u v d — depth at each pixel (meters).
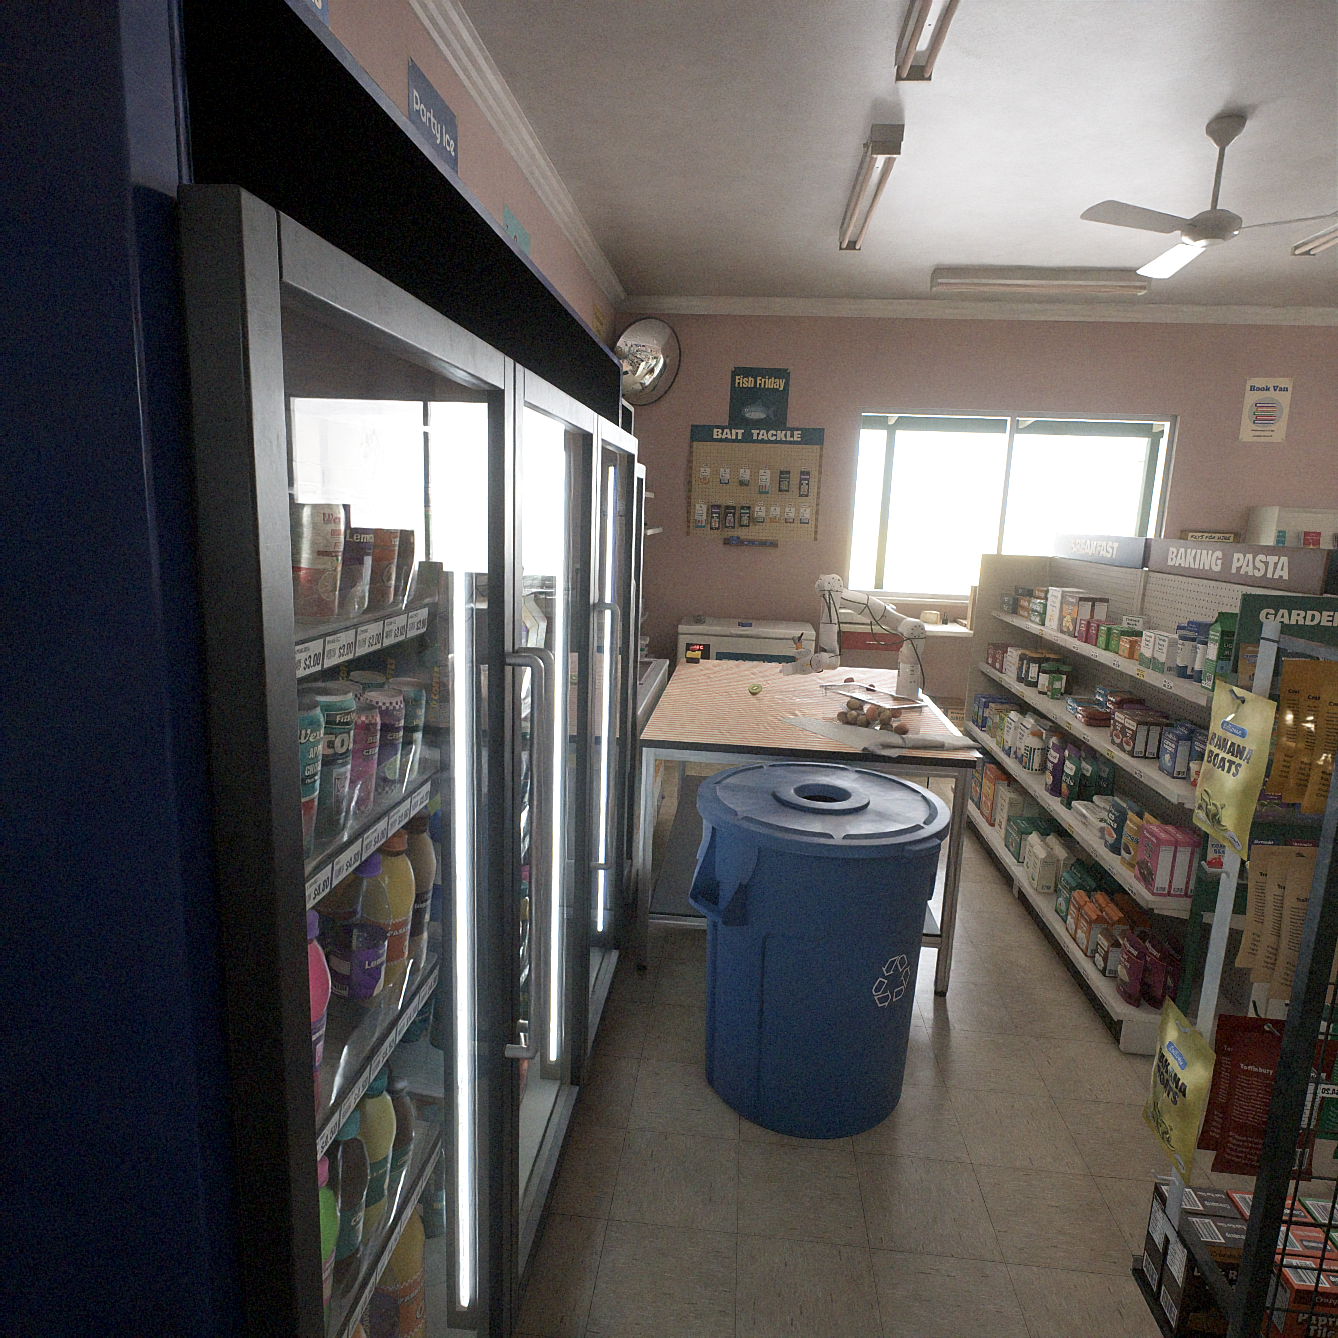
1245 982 2.689
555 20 2.649
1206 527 6.034
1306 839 2.517
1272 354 5.797
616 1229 1.973
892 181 3.818
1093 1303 1.832
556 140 3.523
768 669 4.287
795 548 6.326
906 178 3.778
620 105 3.194
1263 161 3.465
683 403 6.214
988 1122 2.371
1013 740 4.094
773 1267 1.890
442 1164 1.523
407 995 1.168
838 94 3.047
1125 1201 2.112
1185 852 2.605
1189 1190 1.377
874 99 3.073
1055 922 3.270
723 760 2.908
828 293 5.791
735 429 6.193
